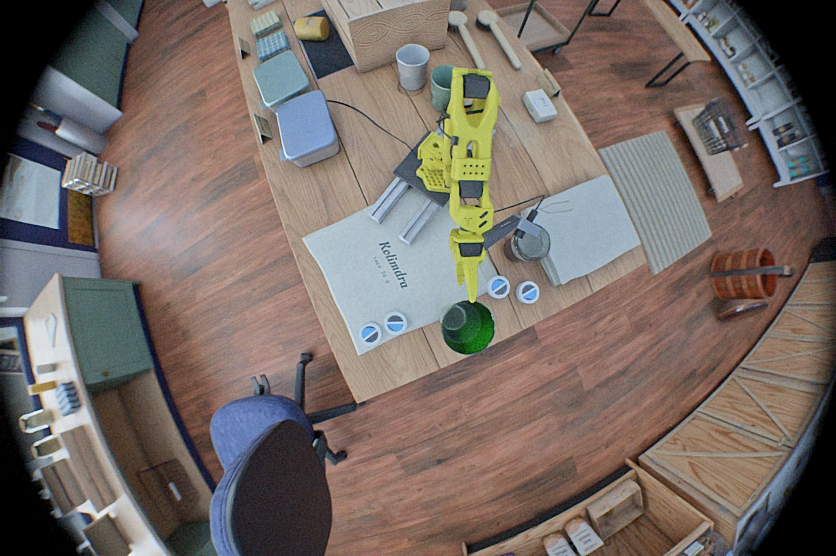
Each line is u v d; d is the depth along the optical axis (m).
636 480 1.145
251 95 0.538
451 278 0.516
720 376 1.271
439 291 0.515
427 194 0.487
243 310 1.289
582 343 1.285
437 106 0.518
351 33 0.420
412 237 0.489
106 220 1.315
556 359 1.281
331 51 0.543
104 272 1.297
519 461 1.254
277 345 1.281
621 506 1.127
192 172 1.327
